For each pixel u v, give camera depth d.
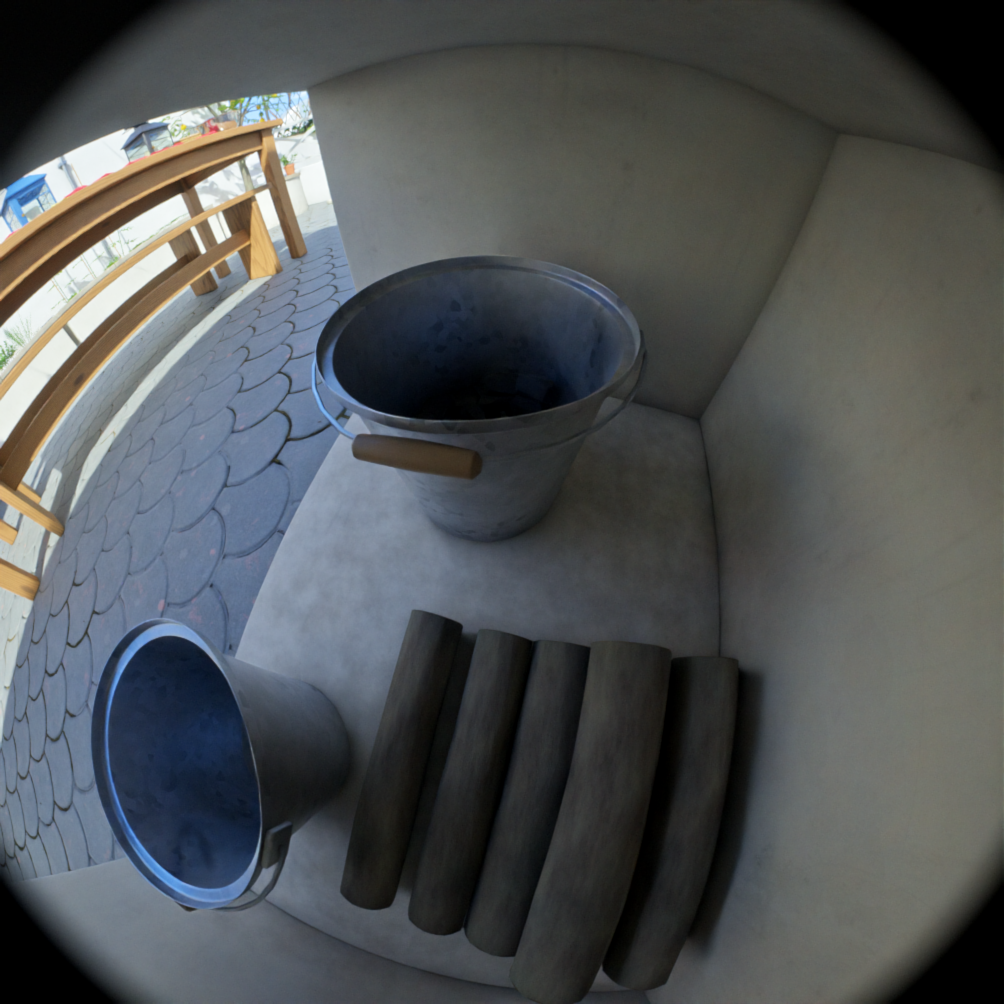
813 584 0.222
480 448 0.221
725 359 0.422
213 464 0.558
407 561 0.409
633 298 0.392
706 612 0.375
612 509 0.447
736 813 0.206
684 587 0.392
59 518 0.490
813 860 0.098
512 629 0.371
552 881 0.160
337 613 0.375
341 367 0.257
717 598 0.383
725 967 0.086
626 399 0.216
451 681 0.342
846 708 0.144
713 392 0.483
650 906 0.143
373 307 0.292
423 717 0.278
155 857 0.084
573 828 0.179
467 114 0.212
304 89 0.159
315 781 0.205
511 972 0.117
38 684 0.252
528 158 0.255
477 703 0.282
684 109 0.156
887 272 0.115
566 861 0.164
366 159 0.264
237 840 0.159
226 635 0.396
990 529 0.058
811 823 0.122
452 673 0.346
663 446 0.504
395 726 0.267
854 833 0.082
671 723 0.241
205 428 0.615
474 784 0.243
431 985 0.137
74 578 0.405
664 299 0.377
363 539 0.423
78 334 0.881
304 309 0.874
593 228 0.320
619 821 0.171
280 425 0.602
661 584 0.395
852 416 0.188
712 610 0.376
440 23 0.082
